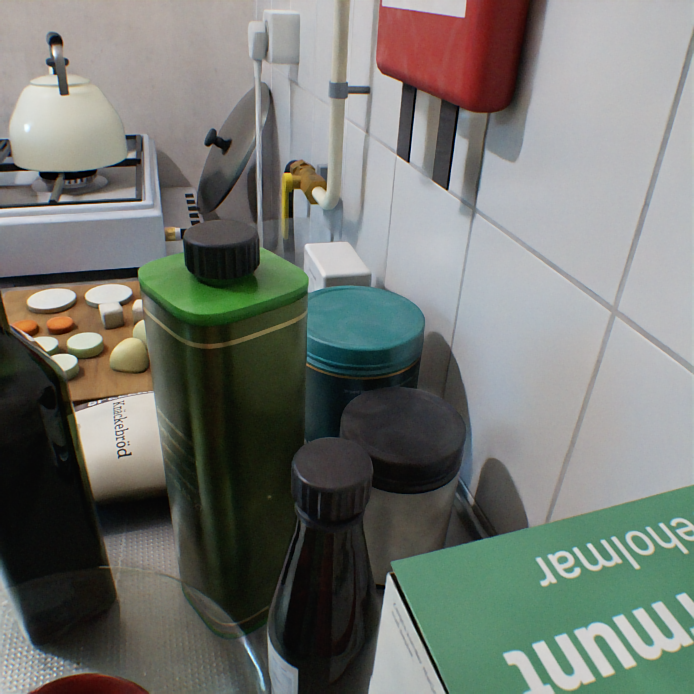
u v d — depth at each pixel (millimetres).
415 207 507
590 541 174
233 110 1119
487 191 393
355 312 457
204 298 260
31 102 881
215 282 270
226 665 351
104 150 929
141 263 857
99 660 347
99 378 564
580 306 315
